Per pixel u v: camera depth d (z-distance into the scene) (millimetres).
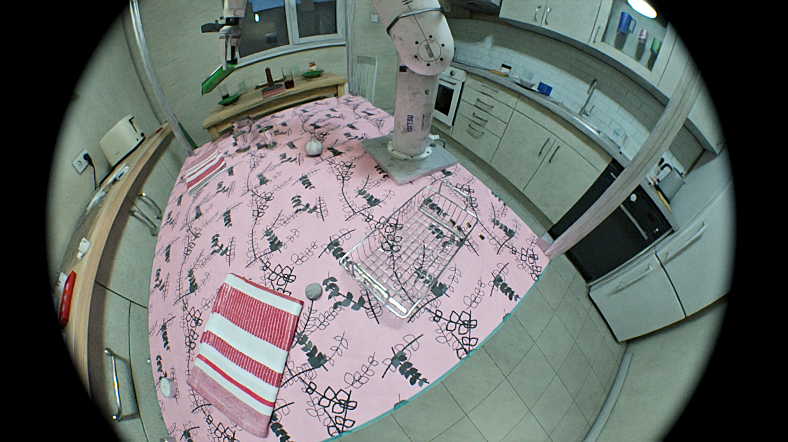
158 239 292
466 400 676
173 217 340
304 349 226
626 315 635
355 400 190
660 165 467
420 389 204
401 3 155
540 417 545
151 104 634
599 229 846
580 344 774
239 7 216
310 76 1161
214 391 146
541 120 969
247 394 161
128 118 271
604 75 597
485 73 1106
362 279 299
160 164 460
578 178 901
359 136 564
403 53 229
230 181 427
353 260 294
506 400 651
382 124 625
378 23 1347
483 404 654
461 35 1466
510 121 1192
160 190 452
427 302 281
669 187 355
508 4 706
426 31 190
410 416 636
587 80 751
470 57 1575
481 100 1313
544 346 811
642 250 557
